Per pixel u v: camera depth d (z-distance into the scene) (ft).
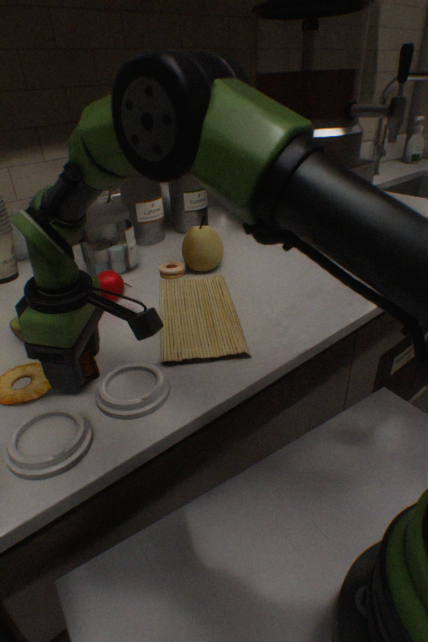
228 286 2.289
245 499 1.494
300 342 1.777
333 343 1.860
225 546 1.345
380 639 0.870
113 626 1.155
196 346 1.724
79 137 0.851
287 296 2.152
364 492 1.493
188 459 1.587
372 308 2.002
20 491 1.179
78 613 1.188
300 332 1.846
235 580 1.250
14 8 2.273
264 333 1.853
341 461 1.620
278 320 1.945
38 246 1.143
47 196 1.072
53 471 1.207
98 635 1.137
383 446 1.674
